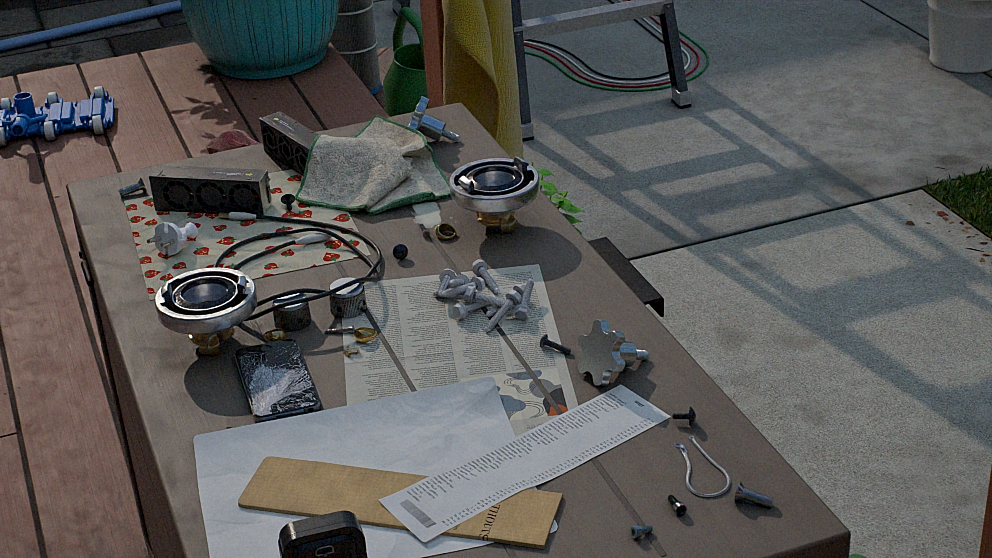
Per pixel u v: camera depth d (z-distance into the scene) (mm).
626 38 4657
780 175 3855
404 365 1490
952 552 2647
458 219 1735
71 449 2336
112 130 3305
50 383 2491
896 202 3707
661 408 1410
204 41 3456
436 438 1386
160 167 1782
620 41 4639
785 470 1325
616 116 4194
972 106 4136
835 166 3881
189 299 1525
